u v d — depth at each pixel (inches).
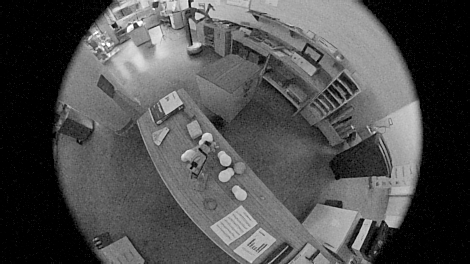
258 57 76.82
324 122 71.73
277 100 87.01
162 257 36.62
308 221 50.47
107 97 36.80
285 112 83.71
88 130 49.43
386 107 29.22
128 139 60.69
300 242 23.67
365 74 32.50
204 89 56.63
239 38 66.08
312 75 54.32
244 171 29.07
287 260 20.97
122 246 26.69
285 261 20.82
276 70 72.56
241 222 25.51
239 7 58.34
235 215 26.11
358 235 19.62
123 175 51.50
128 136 61.42
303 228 25.63
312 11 30.81
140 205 47.56
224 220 25.26
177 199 25.58
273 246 23.11
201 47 94.89
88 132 50.18
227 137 70.91
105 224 33.28
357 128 55.16
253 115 78.73
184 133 32.38
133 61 93.11
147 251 35.74
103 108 36.77
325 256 20.66
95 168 46.21
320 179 67.90
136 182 52.25
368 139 42.95
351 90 39.60
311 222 47.84
